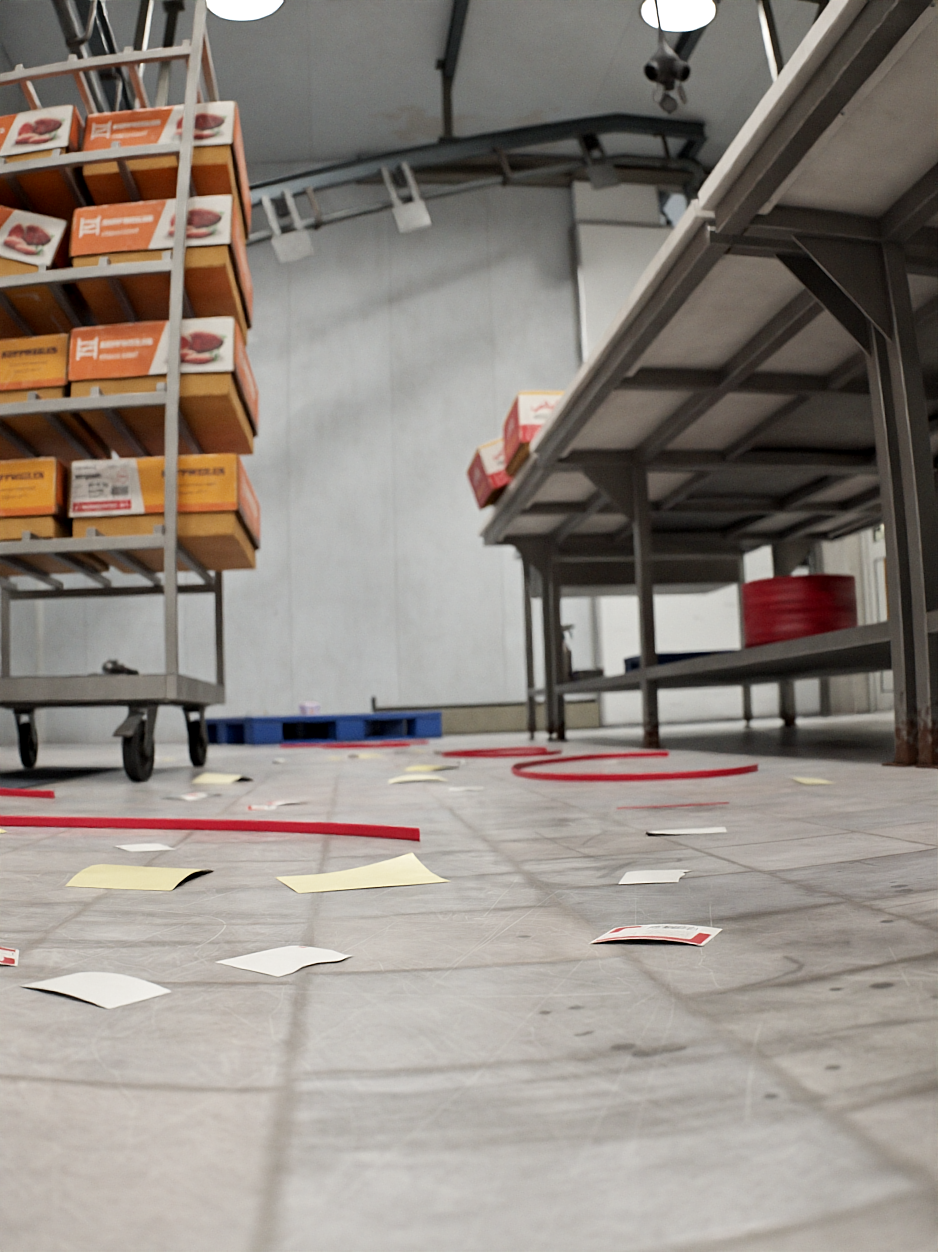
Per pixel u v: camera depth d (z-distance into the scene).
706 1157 0.249
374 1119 0.293
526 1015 0.404
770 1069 0.313
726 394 2.509
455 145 6.599
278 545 7.621
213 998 0.435
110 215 2.379
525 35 6.312
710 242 1.652
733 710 7.730
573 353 7.984
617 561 4.895
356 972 0.488
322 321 7.794
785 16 5.932
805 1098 0.282
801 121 1.250
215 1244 0.205
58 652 7.377
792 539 4.844
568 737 5.300
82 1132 0.267
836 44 1.113
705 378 2.454
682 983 0.437
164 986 0.453
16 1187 0.220
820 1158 0.236
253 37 6.120
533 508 3.991
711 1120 0.275
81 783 2.149
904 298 1.599
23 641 7.005
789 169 1.383
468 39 6.345
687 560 4.933
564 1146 0.266
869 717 5.663
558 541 4.649
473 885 0.747
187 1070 0.334
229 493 2.406
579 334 7.931
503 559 7.791
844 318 1.688
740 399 2.704
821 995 0.393
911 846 0.764
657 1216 0.217
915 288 1.907
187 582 7.527
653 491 3.862
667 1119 0.280
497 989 0.448
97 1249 0.194
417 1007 0.422
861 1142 0.242
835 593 2.730
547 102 7.185
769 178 1.415
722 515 4.448
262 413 7.687
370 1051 0.362
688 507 4.059
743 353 2.283
